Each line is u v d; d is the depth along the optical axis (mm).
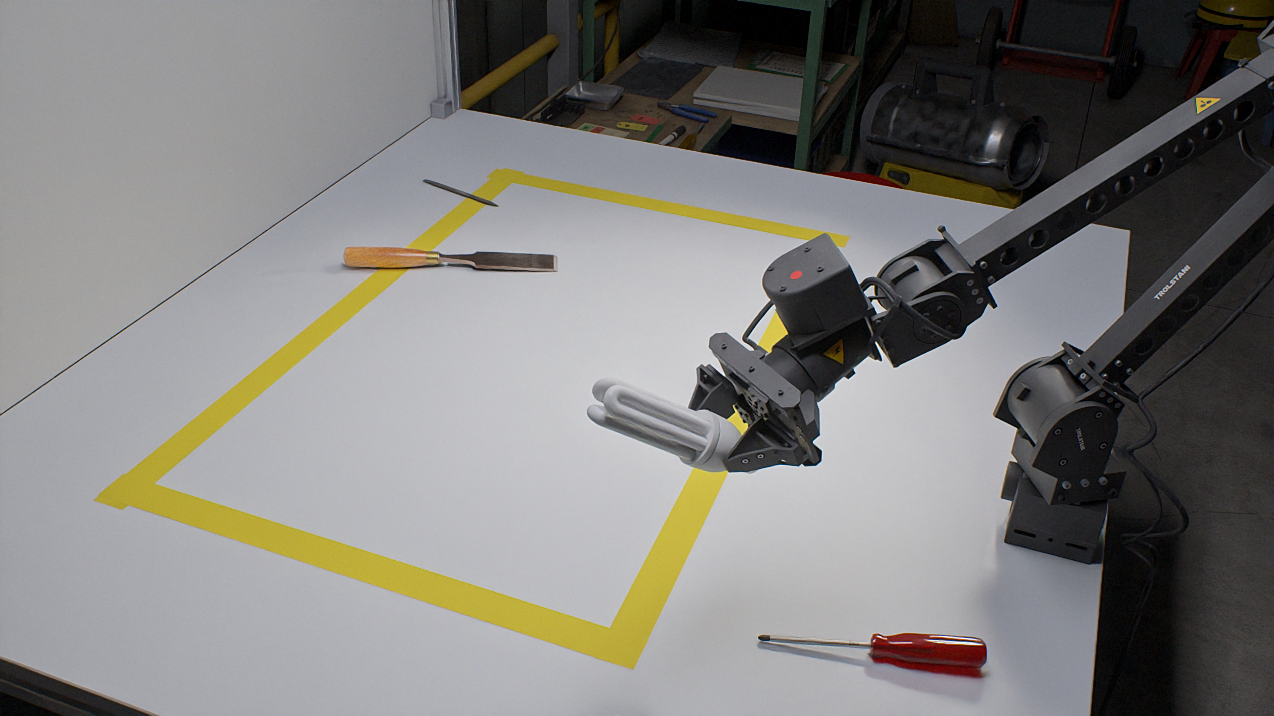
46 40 1266
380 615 1088
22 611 1077
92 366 1406
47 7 1258
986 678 1048
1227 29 4136
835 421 1362
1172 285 1071
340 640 1061
